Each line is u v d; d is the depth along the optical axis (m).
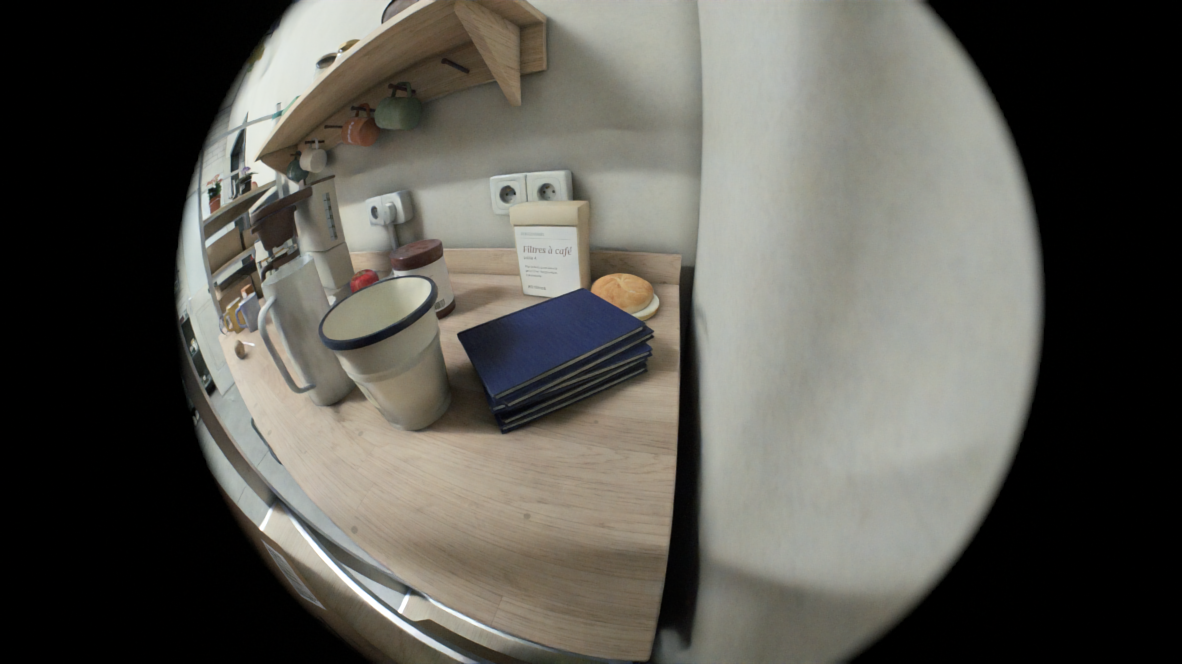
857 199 0.066
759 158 0.164
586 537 0.194
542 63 0.452
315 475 0.186
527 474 0.248
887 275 0.054
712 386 0.295
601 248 0.630
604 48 0.437
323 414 0.270
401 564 0.141
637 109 0.487
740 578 0.098
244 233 0.543
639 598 0.145
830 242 0.085
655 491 0.232
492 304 0.545
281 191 0.696
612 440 0.285
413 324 0.242
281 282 0.210
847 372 0.069
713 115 0.342
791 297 0.120
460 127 0.553
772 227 0.147
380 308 0.310
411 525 0.179
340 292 0.556
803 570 0.055
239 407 0.920
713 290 0.348
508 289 0.600
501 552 0.175
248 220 0.888
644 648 0.104
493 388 0.262
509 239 0.661
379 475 0.218
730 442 0.191
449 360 0.397
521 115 0.525
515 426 0.297
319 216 0.465
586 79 0.473
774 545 0.082
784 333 0.125
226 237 0.433
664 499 0.224
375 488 0.203
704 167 0.465
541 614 0.130
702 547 0.191
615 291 0.477
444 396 0.307
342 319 0.260
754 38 0.132
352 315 0.276
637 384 0.357
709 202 0.407
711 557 0.158
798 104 0.096
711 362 0.319
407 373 0.247
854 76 0.051
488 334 0.342
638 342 0.357
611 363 0.328
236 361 0.302
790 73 0.096
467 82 0.485
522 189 0.560
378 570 0.241
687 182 0.534
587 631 0.119
